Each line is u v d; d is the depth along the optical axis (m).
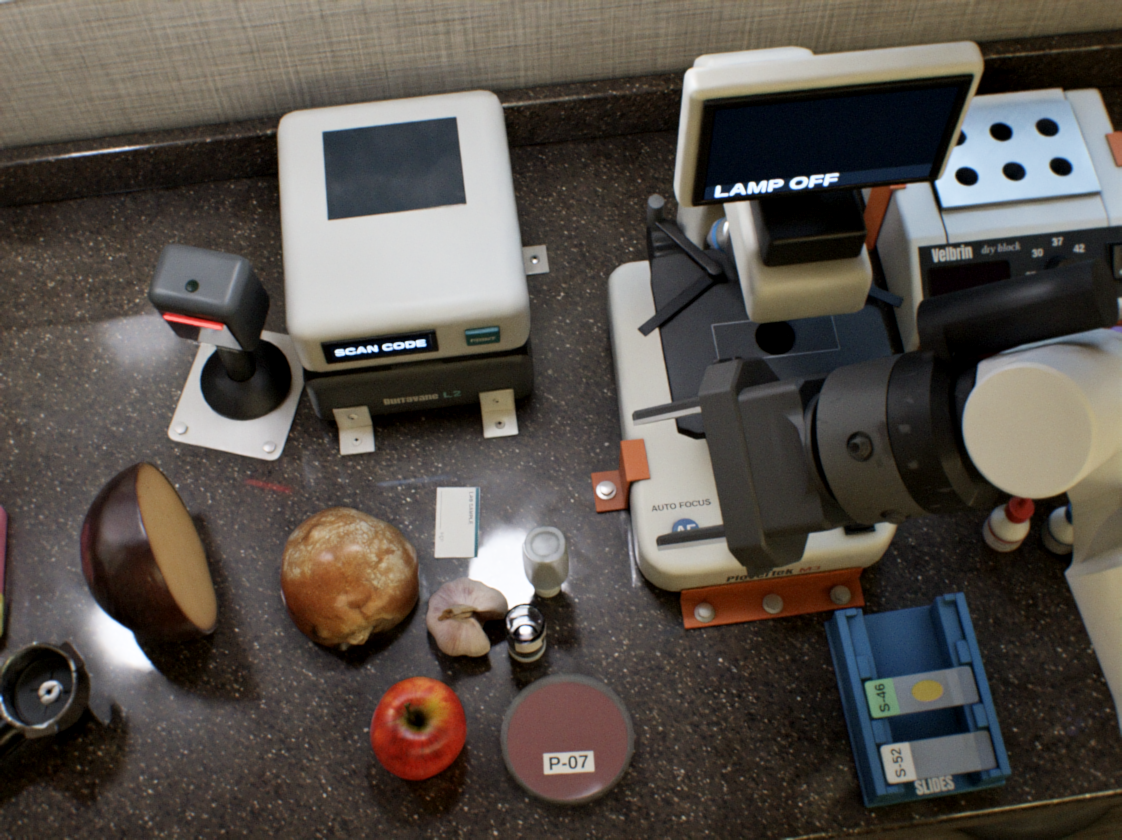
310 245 1.033
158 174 1.218
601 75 1.206
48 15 1.063
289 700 1.041
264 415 1.137
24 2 1.047
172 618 0.981
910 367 0.749
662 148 1.245
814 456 0.785
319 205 1.048
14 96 1.137
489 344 1.050
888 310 1.171
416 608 1.070
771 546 0.819
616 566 1.081
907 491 0.748
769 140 0.734
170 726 1.034
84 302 1.189
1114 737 1.017
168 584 0.972
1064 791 1.001
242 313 1.012
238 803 1.009
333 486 1.113
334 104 1.197
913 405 0.735
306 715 1.036
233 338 1.032
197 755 1.025
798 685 1.039
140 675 1.051
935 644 1.043
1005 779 1.006
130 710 1.039
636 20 1.150
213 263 1.003
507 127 1.221
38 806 1.010
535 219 1.215
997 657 1.044
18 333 1.178
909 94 0.713
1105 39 1.217
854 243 0.796
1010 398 0.679
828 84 0.704
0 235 1.220
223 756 1.024
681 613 1.064
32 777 1.019
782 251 0.794
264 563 1.087
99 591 0.984
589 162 1.240
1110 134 1.137
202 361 1.160
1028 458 0.679
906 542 1.085
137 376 1.158
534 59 1.178
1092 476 0.760
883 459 0.746
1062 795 1.000
